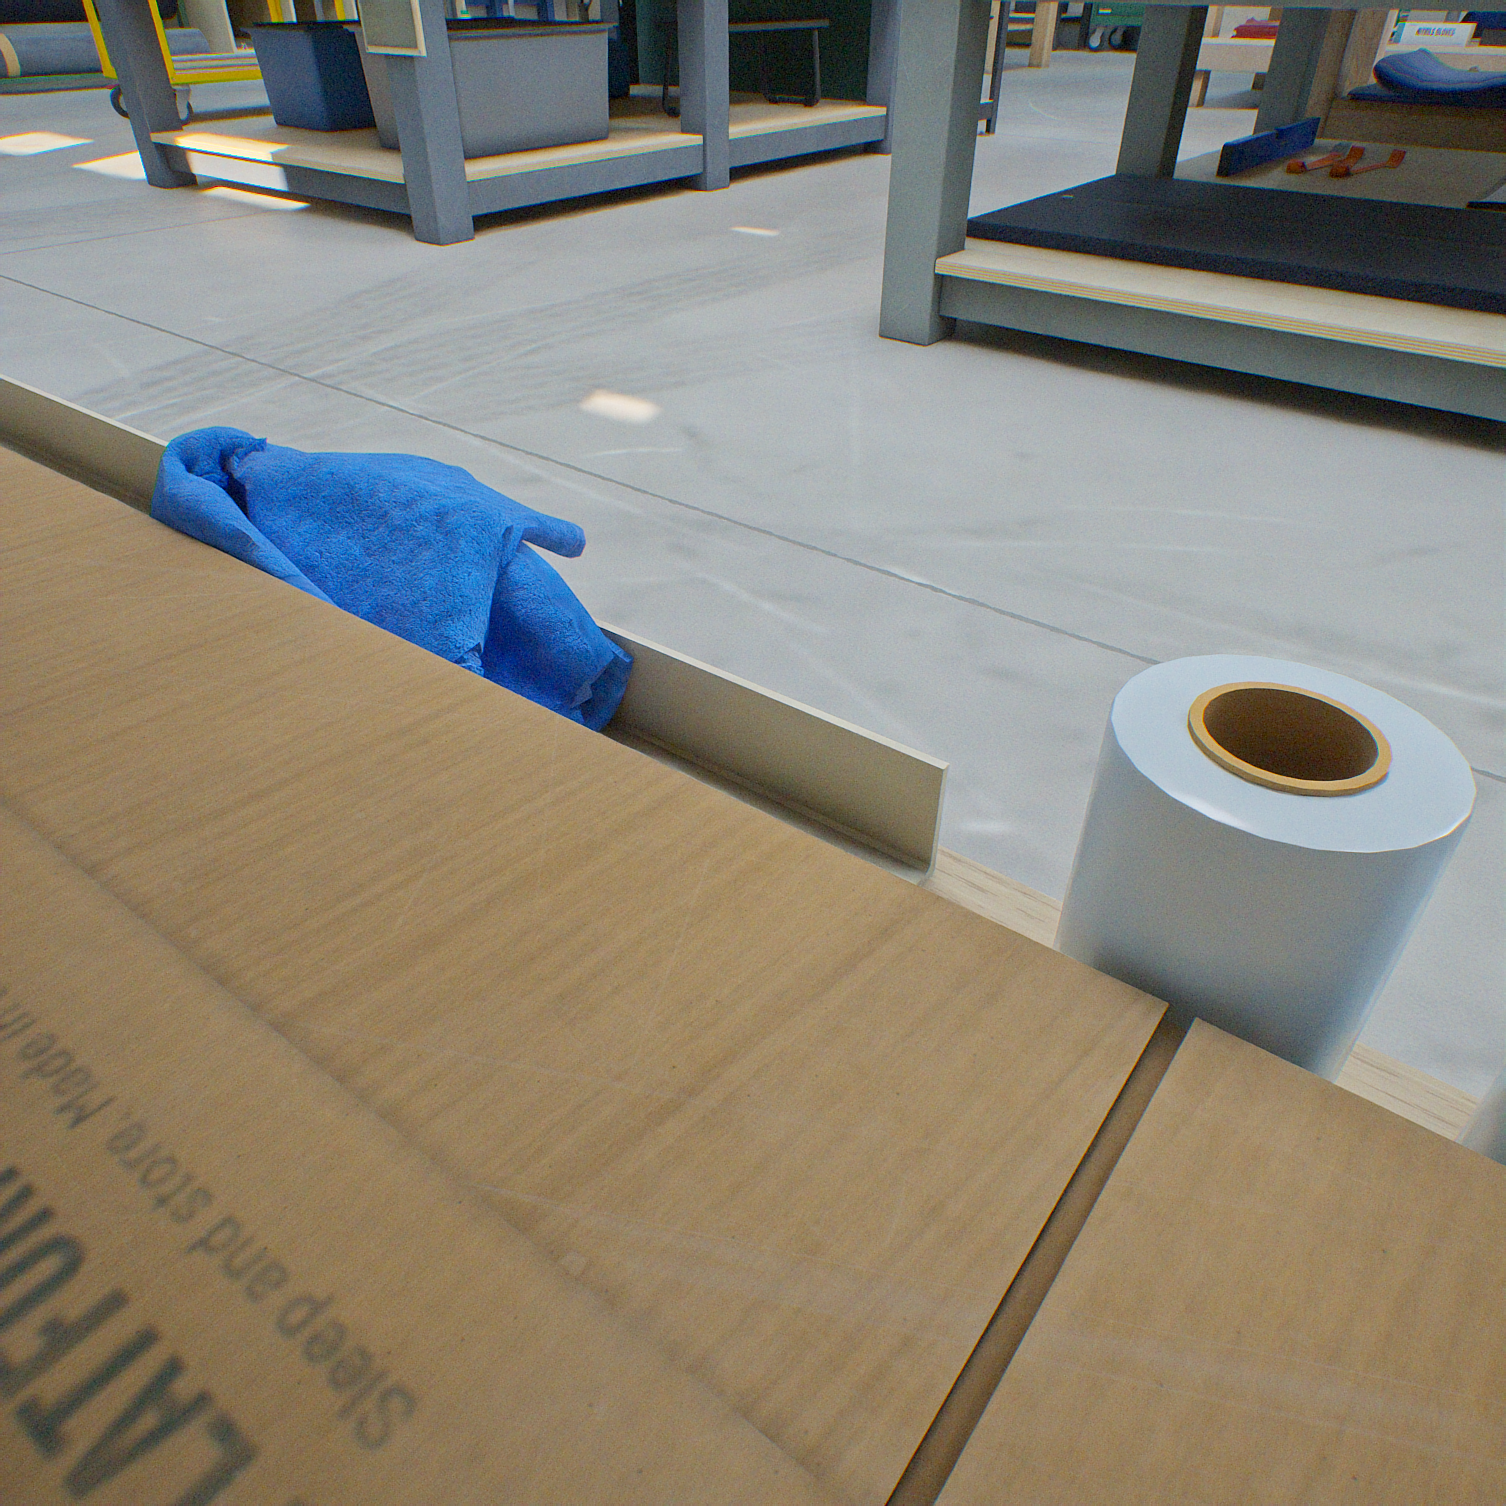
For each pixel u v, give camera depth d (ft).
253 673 1.175
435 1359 0.599
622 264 6.851
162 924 0.870
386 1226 0.662
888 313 5.434
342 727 1.094
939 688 2.850
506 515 1.431
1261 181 7.023
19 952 0.844
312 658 1.201
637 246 7.287
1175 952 0.824
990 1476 0.553
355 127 9.040
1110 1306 0.623
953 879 1.297
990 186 9.302
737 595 3.266
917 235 5.148
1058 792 2.493
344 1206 0.672
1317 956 0.781
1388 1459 0.560
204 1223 0.663
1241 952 0.793
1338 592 3.294
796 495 3.882
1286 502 3.845
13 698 1.134
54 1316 0.617
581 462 4.132
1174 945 0.821
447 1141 0.710
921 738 2.666
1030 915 1.248
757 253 7.123
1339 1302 0.625
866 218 8.114
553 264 6.845
